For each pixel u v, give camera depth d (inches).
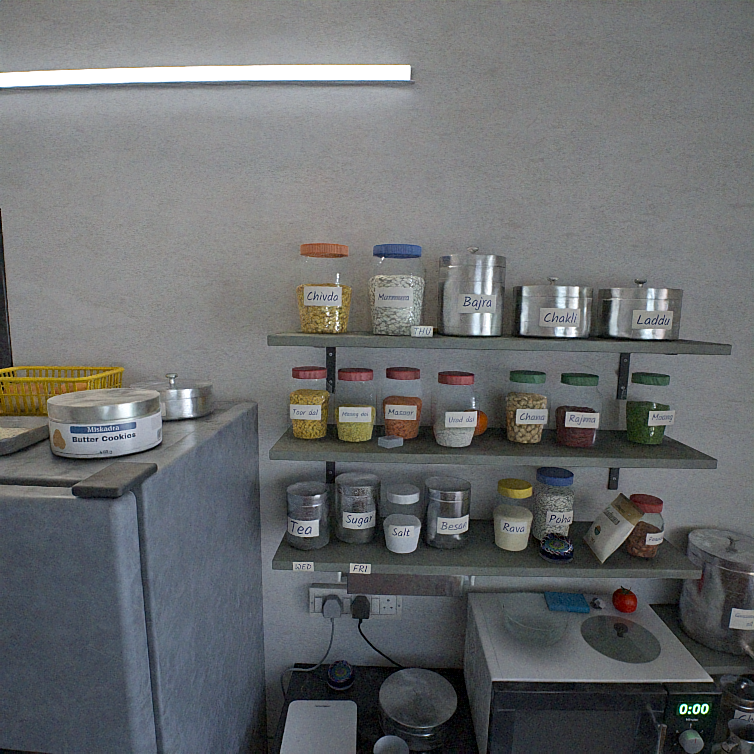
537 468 50.03
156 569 27.30
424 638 53.24
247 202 46.89
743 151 44.90
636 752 37.67
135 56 45.12
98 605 24.14
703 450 49.29
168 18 44.54
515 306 42.17
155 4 44.38
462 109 45.11
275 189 46.64
